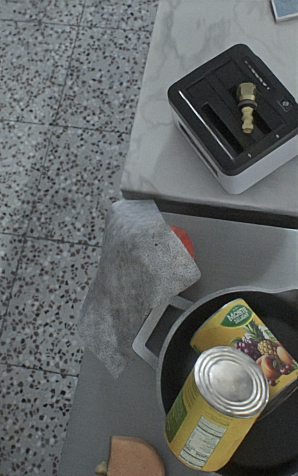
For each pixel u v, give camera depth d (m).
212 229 1.005
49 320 1.929
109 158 2.075
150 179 1.047
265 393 0.802
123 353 0.957
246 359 0.826
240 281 0.973
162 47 1.124
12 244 2.024
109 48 2.210
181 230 0.951
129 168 1.058
